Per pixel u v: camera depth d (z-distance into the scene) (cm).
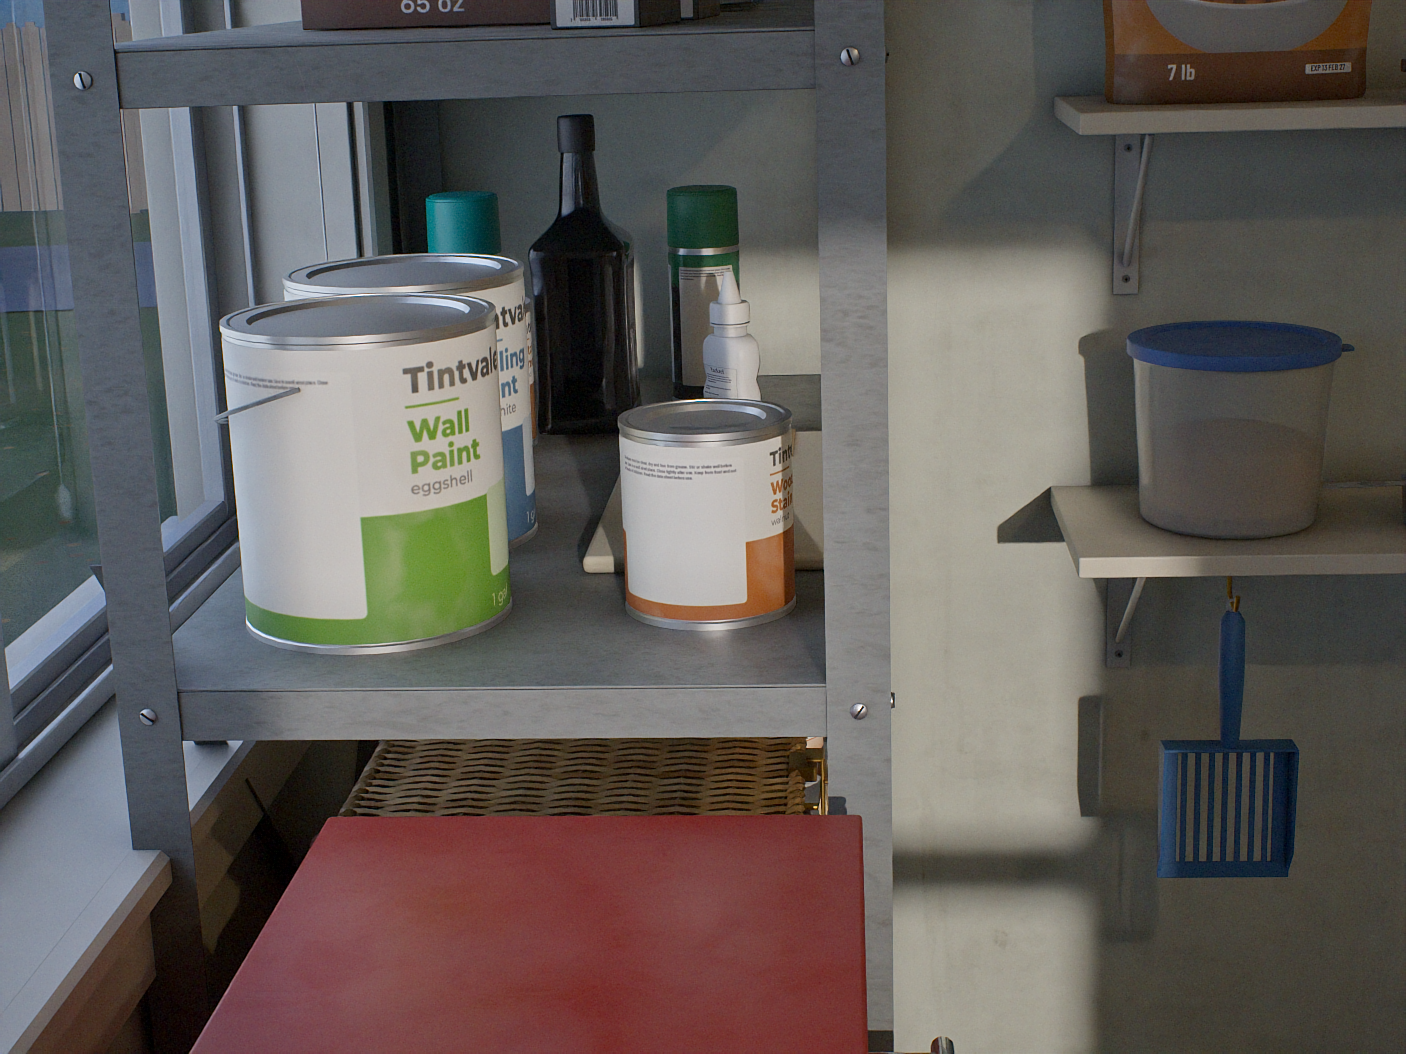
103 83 112.7
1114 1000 223.8
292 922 105.1
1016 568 212.4
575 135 178.8
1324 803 216.7
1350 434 206.8
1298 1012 222.8
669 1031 93.2
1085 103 189.7
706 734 120.2
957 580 213.1
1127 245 200.5
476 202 185.2
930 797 219.3
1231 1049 224.4
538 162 205.1
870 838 121.0
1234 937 221.1
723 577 128.3
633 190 205.2
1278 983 222.1
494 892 107.8
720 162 204.0
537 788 149.3
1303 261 202.9
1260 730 215.2
